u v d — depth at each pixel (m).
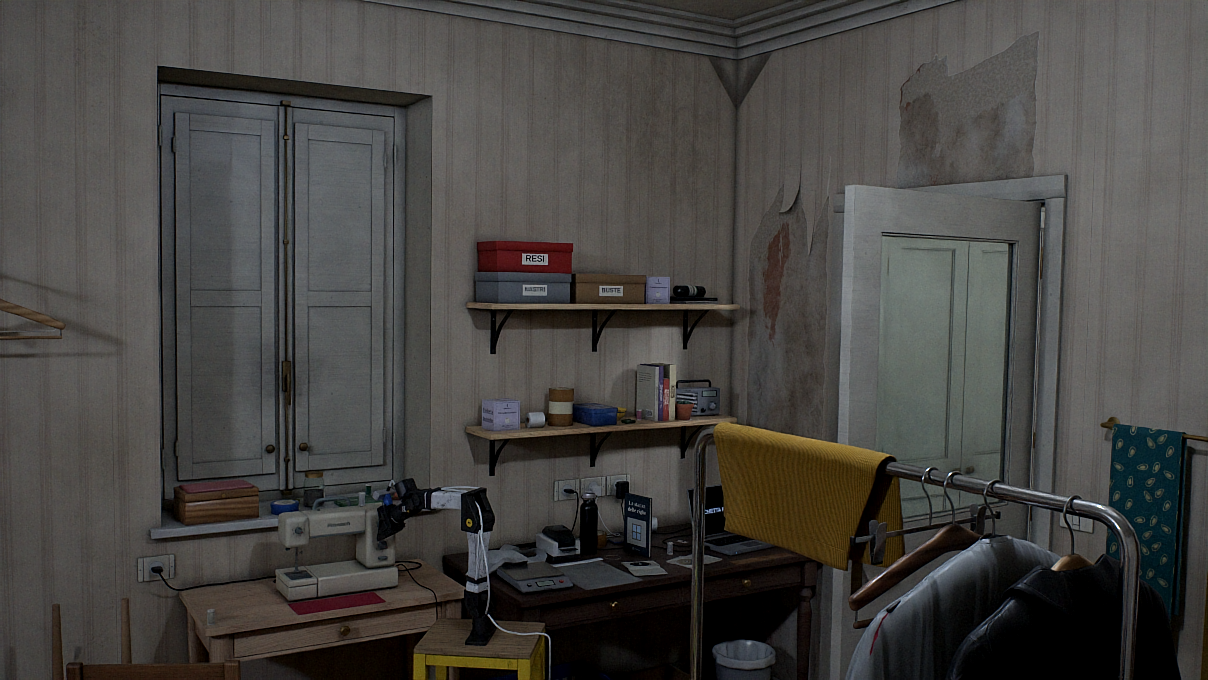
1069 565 1.415
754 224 4.726
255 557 3.791
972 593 1.488
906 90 3.948
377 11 3.904
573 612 3.737
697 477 2.146
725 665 4.341
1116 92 3.221
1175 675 1.519
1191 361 3.038
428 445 4.136
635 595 3.874
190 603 3.481
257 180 3.974
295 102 4.046
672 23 4.484
